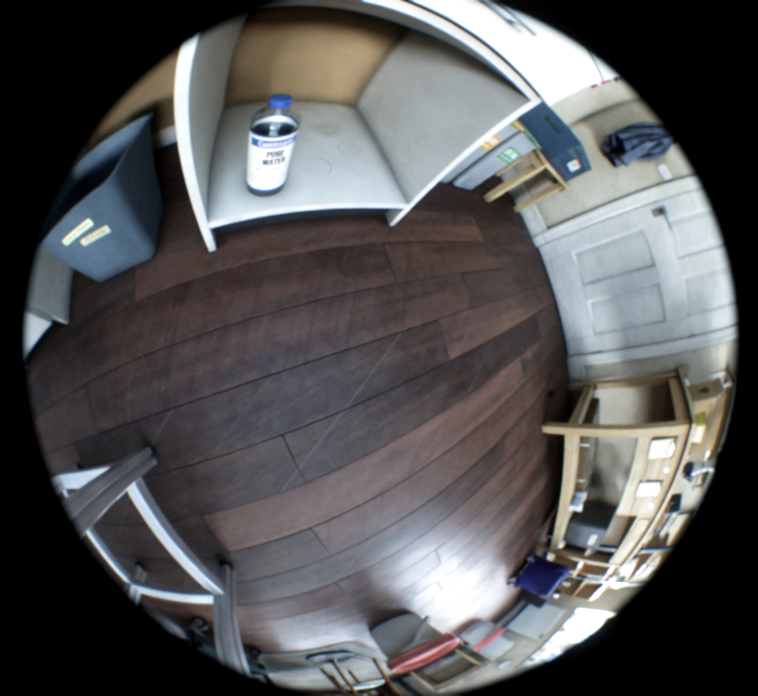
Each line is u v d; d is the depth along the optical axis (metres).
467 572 0.615
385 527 0.495
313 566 0.384
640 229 0.494
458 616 0.566
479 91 0.214
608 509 0.635
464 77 0.209
